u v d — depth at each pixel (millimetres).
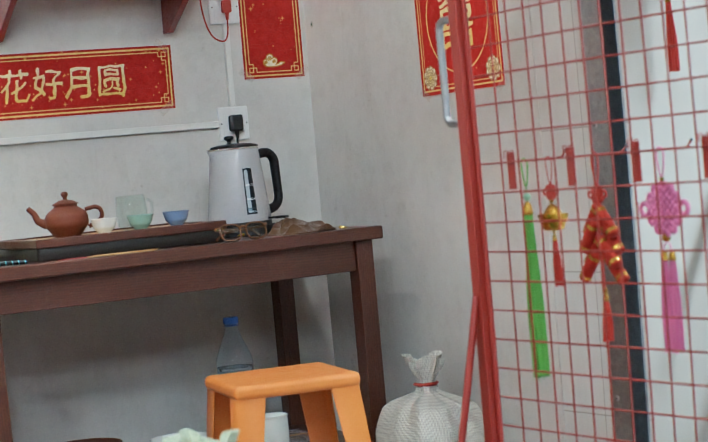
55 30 4130
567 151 2712
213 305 4337
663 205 2586
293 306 4354
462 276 3950
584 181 3521
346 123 4348
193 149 4318
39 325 4094
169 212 3835
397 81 4118
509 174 2856
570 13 3508
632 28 3393
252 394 3372
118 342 4200
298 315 4463
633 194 3388
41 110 4106
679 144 3451
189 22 4318
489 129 3802
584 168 3517
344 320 4449
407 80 4079
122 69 4219
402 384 4226
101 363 4176
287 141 4457
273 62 4439
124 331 4210
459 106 2930
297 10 4478
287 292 4346
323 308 4502
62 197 3833
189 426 4295
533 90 3645
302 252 3910
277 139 4442
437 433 3670
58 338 4119
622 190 3406
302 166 4479
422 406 3707
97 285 3650
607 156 3373
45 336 4101
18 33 4080
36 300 3577
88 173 4169
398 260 4189
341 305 4456
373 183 4259
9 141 4052
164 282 3731
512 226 3759
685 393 3446
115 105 4208
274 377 3465
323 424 3703
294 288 4459
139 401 4226
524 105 3679
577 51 3500
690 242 3460
